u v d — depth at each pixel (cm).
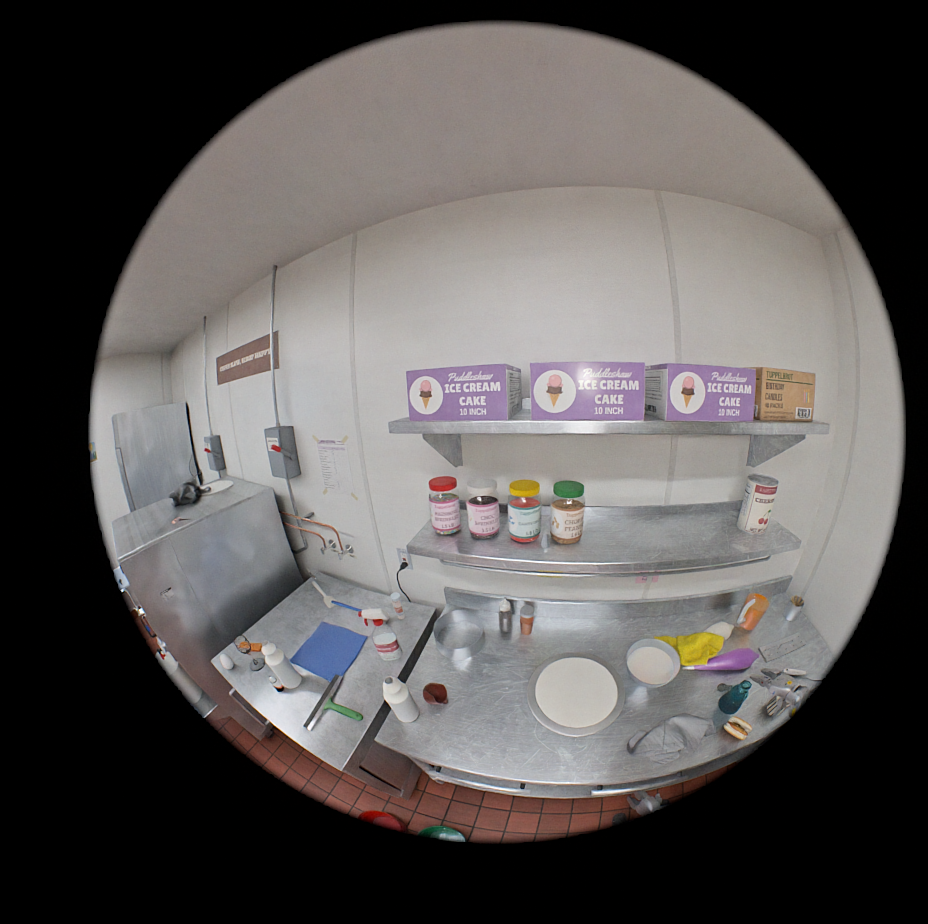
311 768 48.5
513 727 51.8
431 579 109.9
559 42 14.8
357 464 106.2
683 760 27.2
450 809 45.5
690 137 33.9
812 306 54.0
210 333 121.9
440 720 53.7
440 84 27.7
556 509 71.7
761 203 46.6
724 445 74.3
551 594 98.7
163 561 46.5
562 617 97.1
